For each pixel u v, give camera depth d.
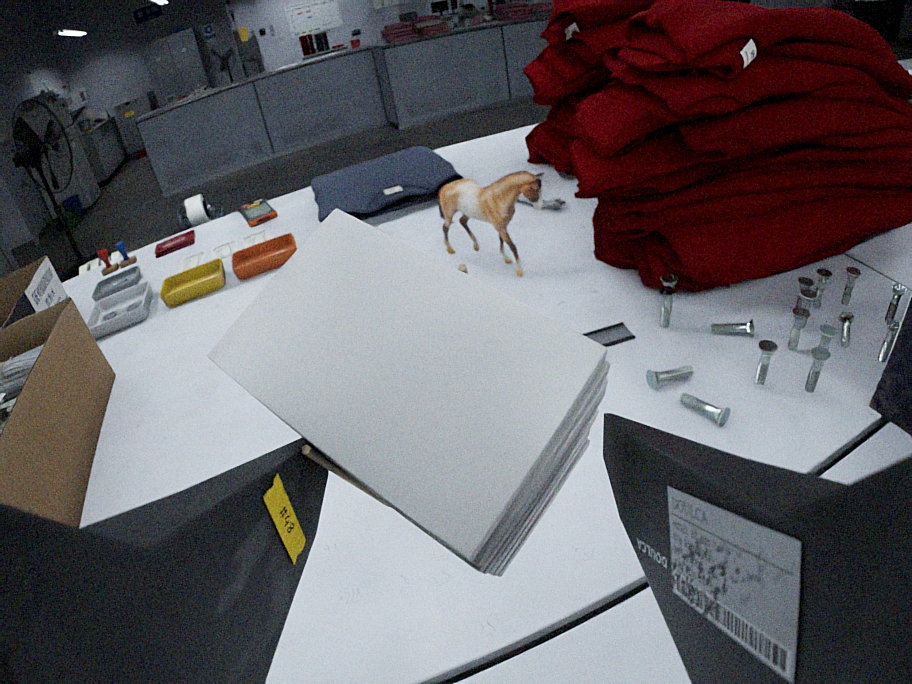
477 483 0.086
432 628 0.381
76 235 4.860
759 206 0.669
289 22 11.567
